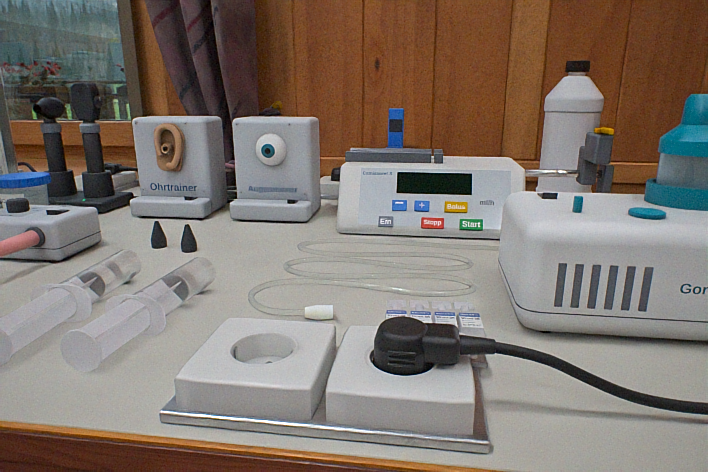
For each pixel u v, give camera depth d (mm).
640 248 360
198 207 747
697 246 354
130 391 325
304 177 743
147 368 352
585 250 366
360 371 294
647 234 359
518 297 395
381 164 696
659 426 290
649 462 262
